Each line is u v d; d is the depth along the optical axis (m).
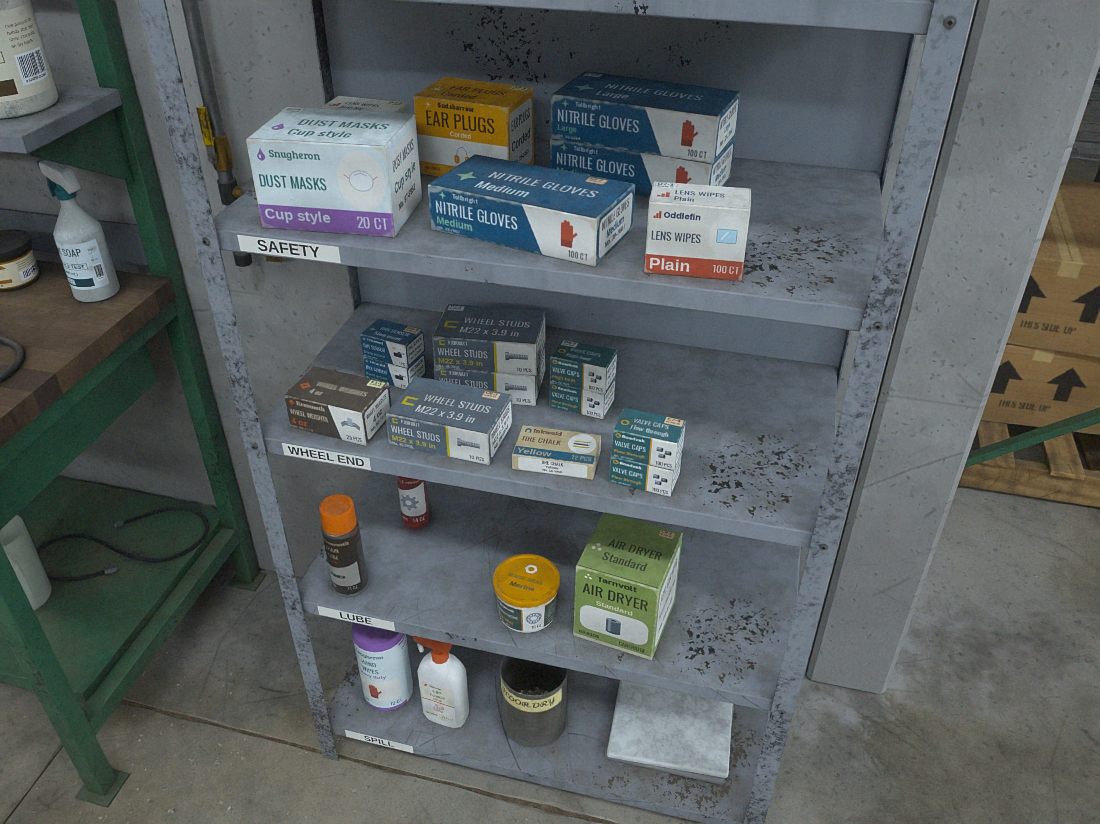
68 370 1.614
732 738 1.893
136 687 2.138
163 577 2.121
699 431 1.481
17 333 1.690
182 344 1.963
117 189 1.834
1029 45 1.281
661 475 1.336
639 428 1.324
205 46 1.556
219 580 2.411
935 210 1.449
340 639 2.254
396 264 1.214
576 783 1.813
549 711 1.822
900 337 1.592
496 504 1.906
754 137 1.441
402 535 1.833
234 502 2.246
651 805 1.787
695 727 1.878
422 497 1.806
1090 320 2.469
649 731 1.871
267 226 1.256
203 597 2.363
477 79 1.502
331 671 2.177
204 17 1.573
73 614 2.031
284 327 1.929
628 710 1.912
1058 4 1.243
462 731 1.909
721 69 1.395
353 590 1.694
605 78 1.371
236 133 1.690
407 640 2.101
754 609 1.677
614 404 1.541
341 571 1.661
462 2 0.996
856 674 2.090
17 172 1.875
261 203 1.237
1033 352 2.580
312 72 1.581
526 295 1.717
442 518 1.873
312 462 2.143
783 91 1.390
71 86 1.649
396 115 1.255
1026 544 2.510
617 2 0.955
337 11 1.496
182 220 1.837
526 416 1.514
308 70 1.581
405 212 1.265
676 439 1.304
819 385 1.584
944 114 0.928
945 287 1.516
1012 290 1.489
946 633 2.263
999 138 1.362
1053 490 2.611
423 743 1.886
